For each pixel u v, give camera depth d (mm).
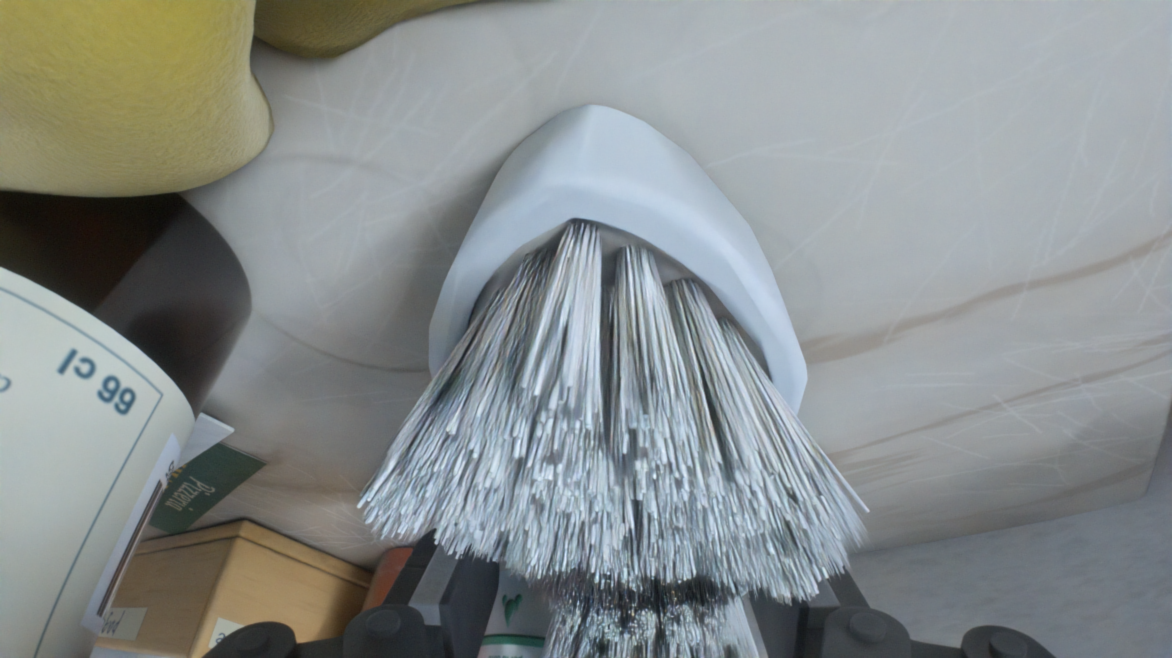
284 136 94
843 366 127
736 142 87
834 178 90
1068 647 162
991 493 168
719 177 93
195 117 60
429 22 77
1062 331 111
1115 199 86
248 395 163
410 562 111
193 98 57
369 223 107
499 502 74
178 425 101
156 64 51
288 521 246
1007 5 67
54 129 57
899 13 70
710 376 67
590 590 127
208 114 62
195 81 55
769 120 84
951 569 197
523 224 76
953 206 92
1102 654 154
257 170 100
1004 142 82
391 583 241
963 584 192
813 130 84
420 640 83
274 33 76
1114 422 134
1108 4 63
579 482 65
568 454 64
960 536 194
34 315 78
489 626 215
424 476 69
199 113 60
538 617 210
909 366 125
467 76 83
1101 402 128
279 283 123
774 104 82
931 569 201
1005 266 100
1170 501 164
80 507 78
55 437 76
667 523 74
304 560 263
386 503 74
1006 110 78
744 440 59
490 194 86
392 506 72
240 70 59
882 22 71
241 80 62
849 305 112
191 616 227
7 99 51
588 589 124
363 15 73
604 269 85
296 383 155
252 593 238
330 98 88
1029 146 81
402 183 100
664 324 68
